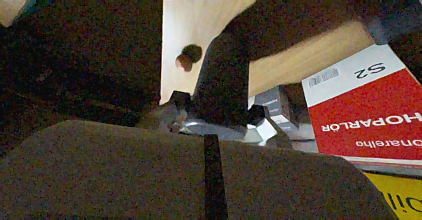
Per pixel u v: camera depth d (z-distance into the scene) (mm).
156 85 1770
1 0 174
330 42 129
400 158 89
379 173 147
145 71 1471
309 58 151
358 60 131
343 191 54
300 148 238
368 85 117
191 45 161
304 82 184
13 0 171
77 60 1485
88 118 1617
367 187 56
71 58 1466
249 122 98
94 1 795
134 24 904
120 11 829
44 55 1368
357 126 116
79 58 1439
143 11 804
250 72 192
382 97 107
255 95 254
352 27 113
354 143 114
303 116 254
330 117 139
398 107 97
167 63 204
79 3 823
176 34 149
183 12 124
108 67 1522
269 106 210
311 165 59
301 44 136
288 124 218
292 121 217
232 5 112
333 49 135
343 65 143
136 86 1910
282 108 194
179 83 259
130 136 52
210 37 146
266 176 52
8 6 181
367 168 156
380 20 98
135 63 1353
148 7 776
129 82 1818
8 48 1135
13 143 1285
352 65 134
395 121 97
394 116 98
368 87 117
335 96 140
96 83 1850
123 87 2028
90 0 793
